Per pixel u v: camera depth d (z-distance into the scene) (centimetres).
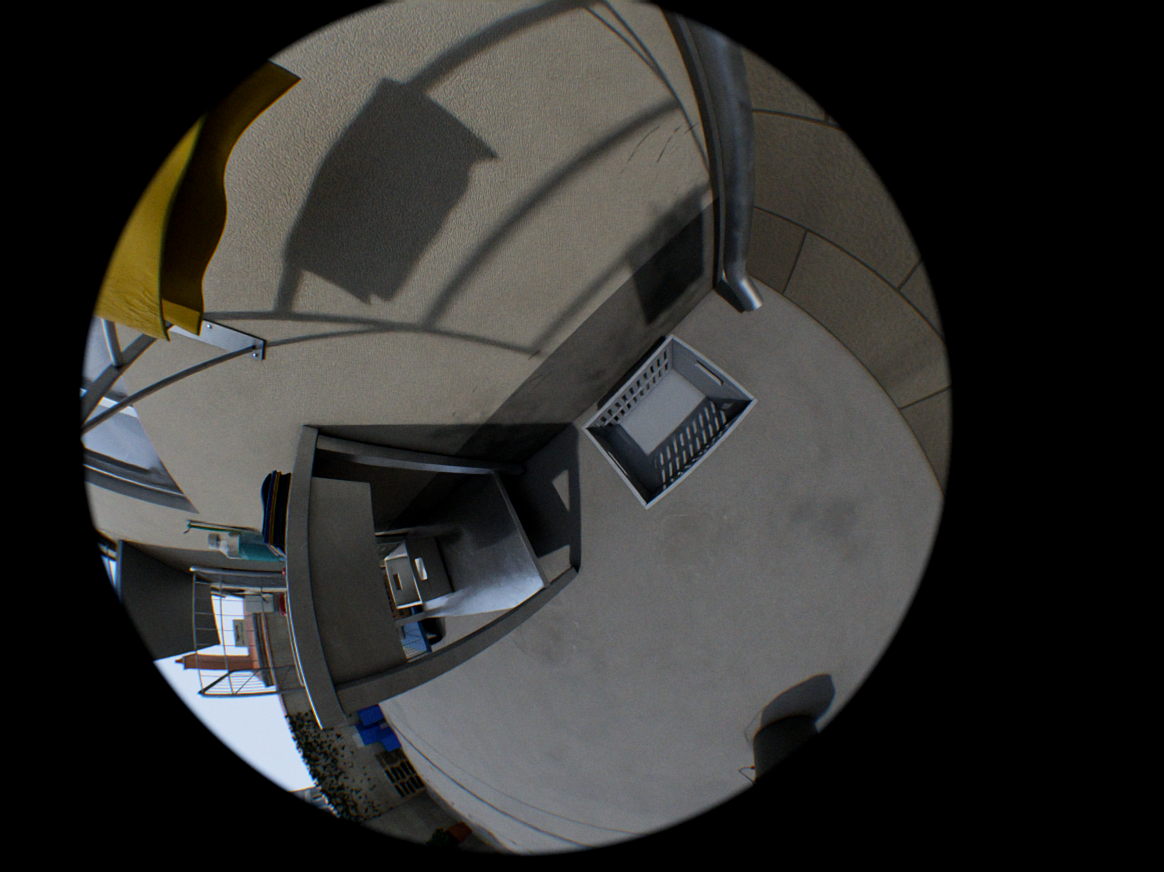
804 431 30.6
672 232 33.6
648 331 61.4
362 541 33.6
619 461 60.8
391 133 9.5
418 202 18.4
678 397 61.4
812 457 27.5
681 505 53.9
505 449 80.4
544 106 10.9
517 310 39.0
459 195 19.6
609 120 12.8
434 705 90.4
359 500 39.1
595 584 63.5
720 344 53.7
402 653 22.2
